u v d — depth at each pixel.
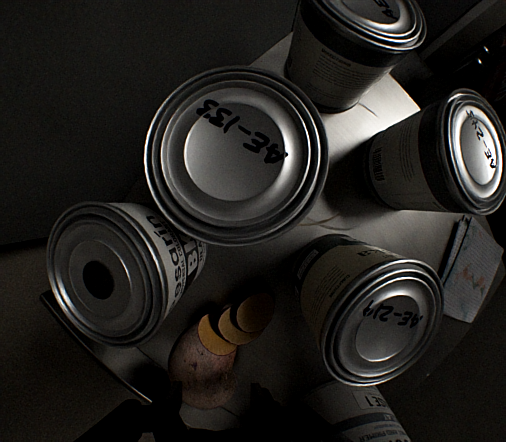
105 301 0.114
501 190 0.108
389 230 0.232
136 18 0.113
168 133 0.104
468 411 0.228
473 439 0.173
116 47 0.122
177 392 0.118
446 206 0.130
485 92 0.299
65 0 0.061
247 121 0.106
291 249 0.233
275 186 0.109
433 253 0.236
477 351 0.310
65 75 0.104
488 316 0.341
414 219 0.231
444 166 0.108
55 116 0.122
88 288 0.113
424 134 0.122
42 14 0.056
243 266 0.234
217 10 0.164
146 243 0.108
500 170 0.108
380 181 0.195
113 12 0.094
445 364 0.363
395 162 0.162
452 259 0.228
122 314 0.115
